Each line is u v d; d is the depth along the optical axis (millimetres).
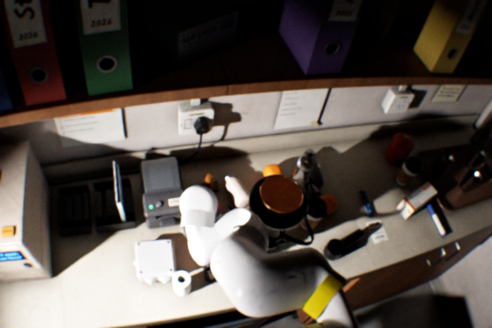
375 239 1117
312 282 469
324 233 1110
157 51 660
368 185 1245
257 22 763
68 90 573
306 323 1664
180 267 985
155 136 1092
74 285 897
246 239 590
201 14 630
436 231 1165
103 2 449
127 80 573
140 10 643
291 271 468
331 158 1295
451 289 1829
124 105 593
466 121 1506
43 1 412
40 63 488
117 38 505
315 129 1278
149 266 916
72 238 979
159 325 1556
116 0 454
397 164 1310
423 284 2002
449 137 1471
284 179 865
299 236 1094
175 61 641
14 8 400
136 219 1052
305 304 477
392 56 768
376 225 1149
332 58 656
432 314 1883
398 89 1208
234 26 676
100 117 955
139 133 1062
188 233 719
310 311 475
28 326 793
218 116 1100
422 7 739
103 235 1003
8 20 410
